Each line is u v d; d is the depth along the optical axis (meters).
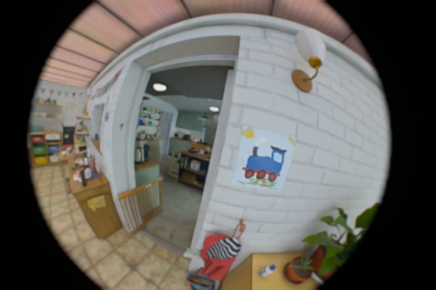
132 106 0.758
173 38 0.418
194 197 2.199
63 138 0.837
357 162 0.150
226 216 0.370
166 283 0.282
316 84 0.234
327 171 0.234
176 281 0.334
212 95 2.292
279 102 0.302
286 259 0.214
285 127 0.300
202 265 0.434
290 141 0.294
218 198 0.375
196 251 0.415
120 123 0.678
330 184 0.222
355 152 0.159
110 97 0.639
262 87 0.315
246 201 0.346
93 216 0.402
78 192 0.318
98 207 0.474
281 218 0.299
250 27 0.289
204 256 0.351
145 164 1.282
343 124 0.194
